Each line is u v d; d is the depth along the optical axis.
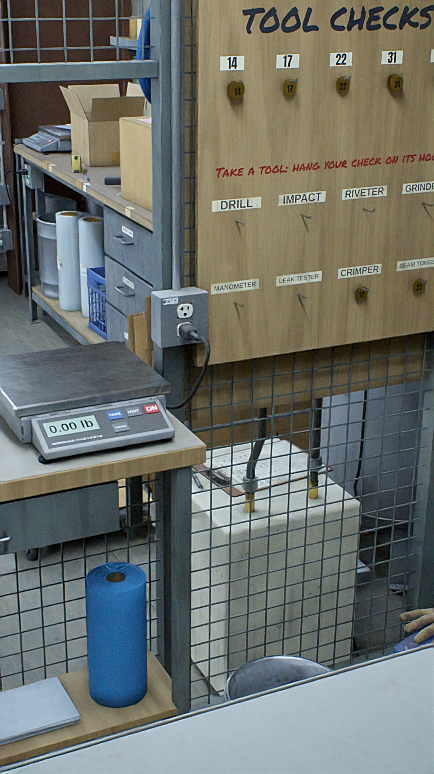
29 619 3.243
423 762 0.345
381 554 3.615
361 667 0.390
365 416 2.624
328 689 0.378
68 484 2.060
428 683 0.381
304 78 2.208
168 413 2.302
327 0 2.173
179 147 2.139
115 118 4.907
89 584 2.295
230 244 2.264
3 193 6.042
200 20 2.076
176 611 2.285
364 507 3.325
